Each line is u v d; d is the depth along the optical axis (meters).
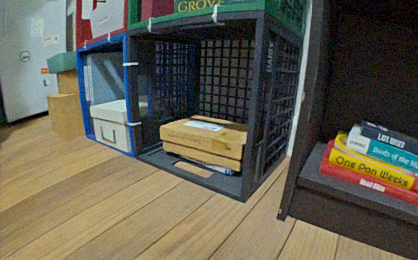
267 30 0.264
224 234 0.325
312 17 0.205
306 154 0.345
